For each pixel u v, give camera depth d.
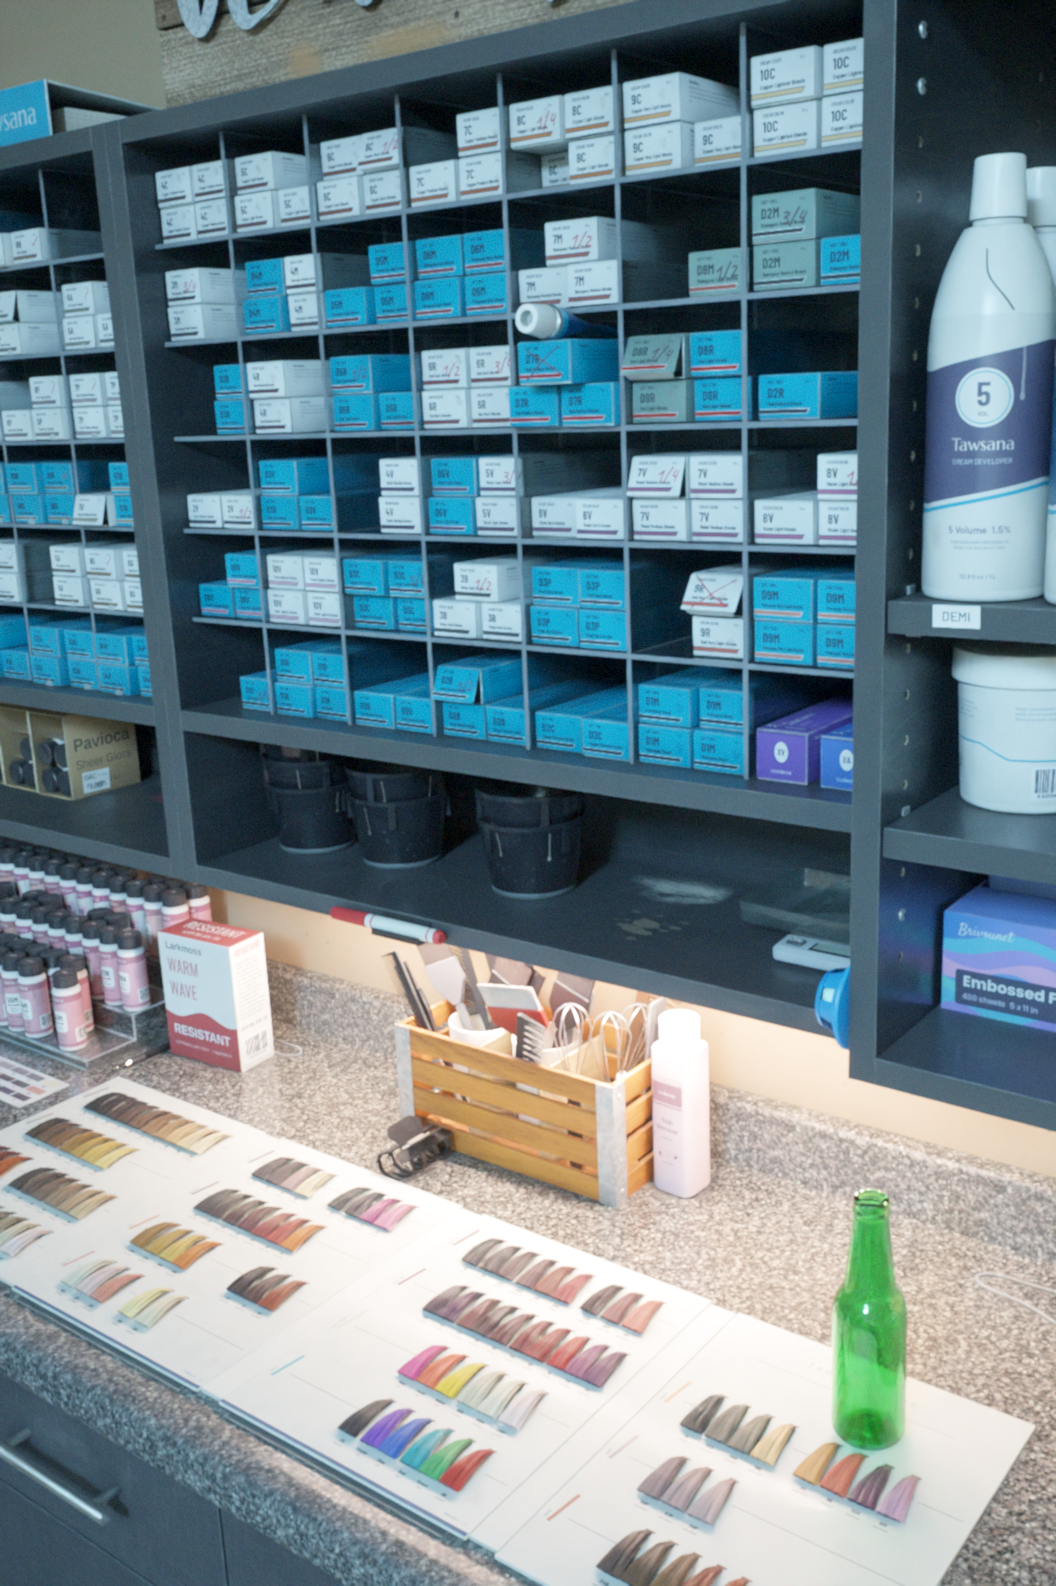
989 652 1.018
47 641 1.681
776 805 1.116
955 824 1.011
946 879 1.118
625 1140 1.430
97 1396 1.194
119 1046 1.848
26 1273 1.358
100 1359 1.236
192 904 1.886
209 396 1.502
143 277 1.422
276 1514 1.067
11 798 1.870
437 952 1.605
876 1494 1.036
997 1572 0.978
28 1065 1.804
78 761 1.845
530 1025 1.417
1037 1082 1.005
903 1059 1.048
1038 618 0.912
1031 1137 1.326
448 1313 1.261
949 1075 1.021
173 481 1.480
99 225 1.784
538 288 1.185
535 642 1.271
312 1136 1.599
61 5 1.751
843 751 1.109
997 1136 1.346
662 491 1.145
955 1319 1.242
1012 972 1.091
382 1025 1.782
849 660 1.091
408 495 1.317
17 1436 1.326
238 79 1.299
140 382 1.443
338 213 1.287
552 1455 1.097
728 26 1.033
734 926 1.320
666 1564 0.991
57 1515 1.342
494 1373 1.176
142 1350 1.238
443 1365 1.188
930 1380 1.168
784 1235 1.376
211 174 1.371
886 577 0.965
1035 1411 1.128
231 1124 1.627
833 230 1.052
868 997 1.042
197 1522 1.195
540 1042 1.433
